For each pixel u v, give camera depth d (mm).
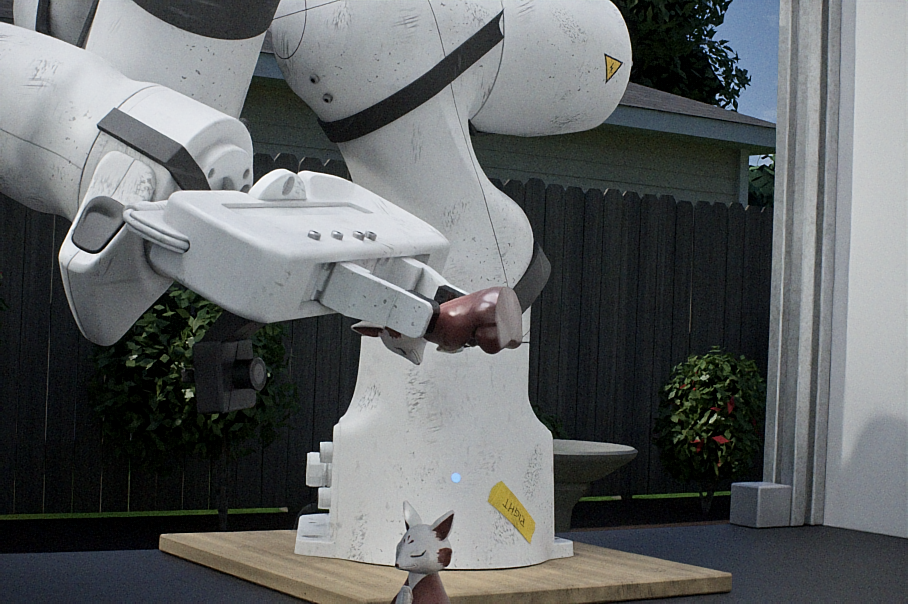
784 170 1458
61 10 1095
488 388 1050
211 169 830
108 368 7906
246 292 729
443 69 1028
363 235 806
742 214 10355
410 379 1046
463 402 1043
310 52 1017
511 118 1092
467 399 1044
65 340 7776
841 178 1455
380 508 1044
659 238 9947
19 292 7638
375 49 1013
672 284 10014
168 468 7537
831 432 1453
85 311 808
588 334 9634
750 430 8924
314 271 775
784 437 1458
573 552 1132
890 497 1392
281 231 759
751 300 10408
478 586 968
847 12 1455
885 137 1413
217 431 7319
